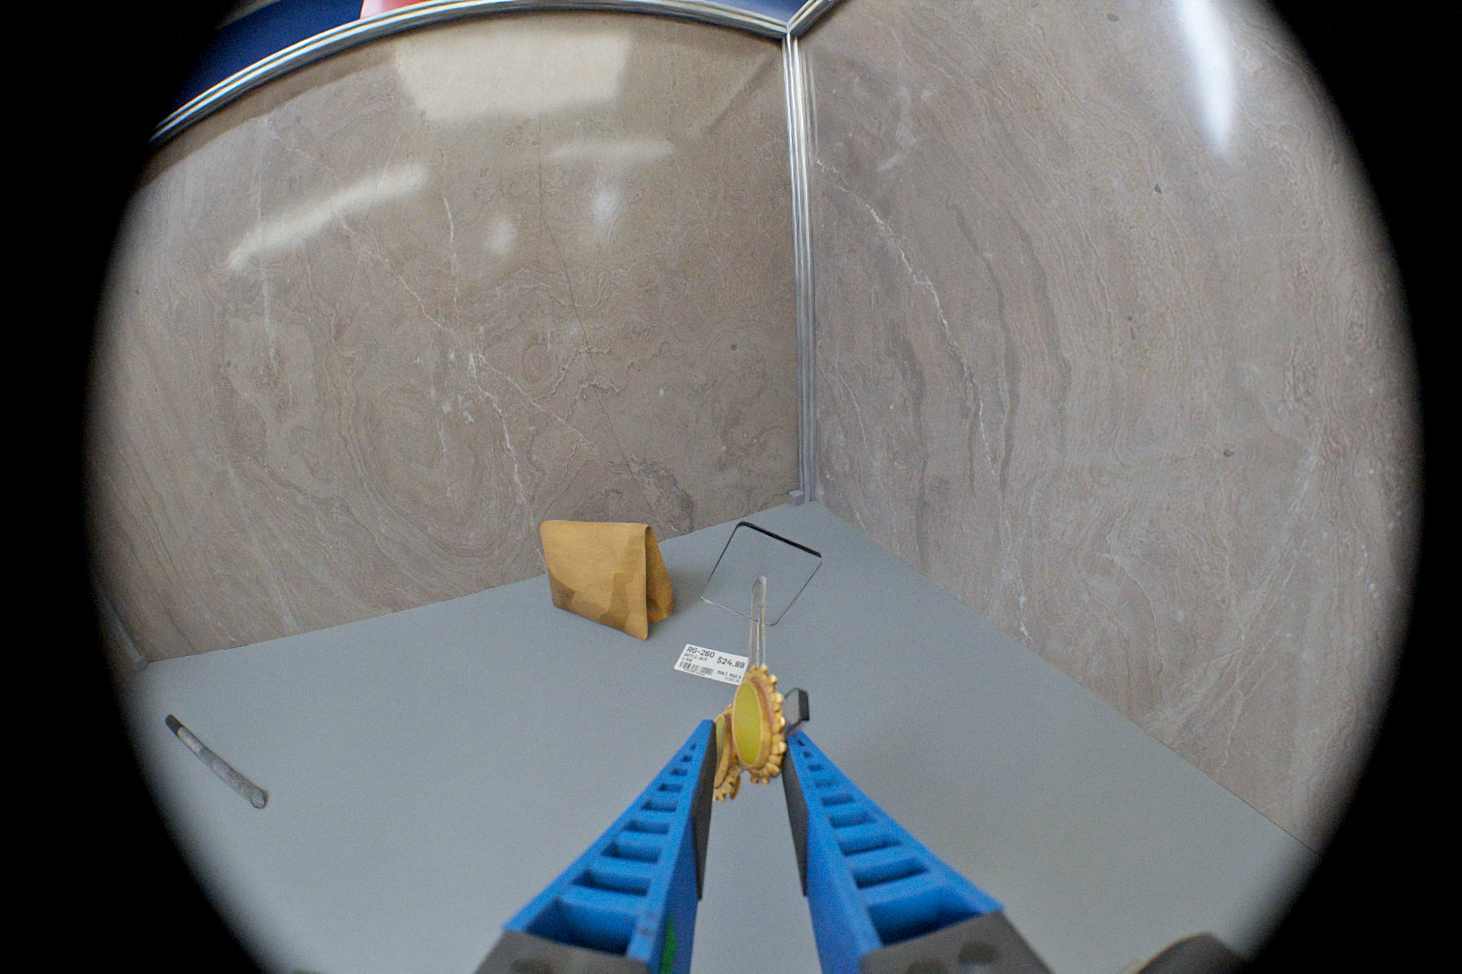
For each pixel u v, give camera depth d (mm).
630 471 459
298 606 266
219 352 152
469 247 298
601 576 338
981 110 211
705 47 327
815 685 288
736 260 442
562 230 340
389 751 189
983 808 172
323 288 221
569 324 376
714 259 429
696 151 374
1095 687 218
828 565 439
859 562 439
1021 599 289
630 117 327
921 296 333
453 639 323
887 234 348
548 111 285
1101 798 144
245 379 184
